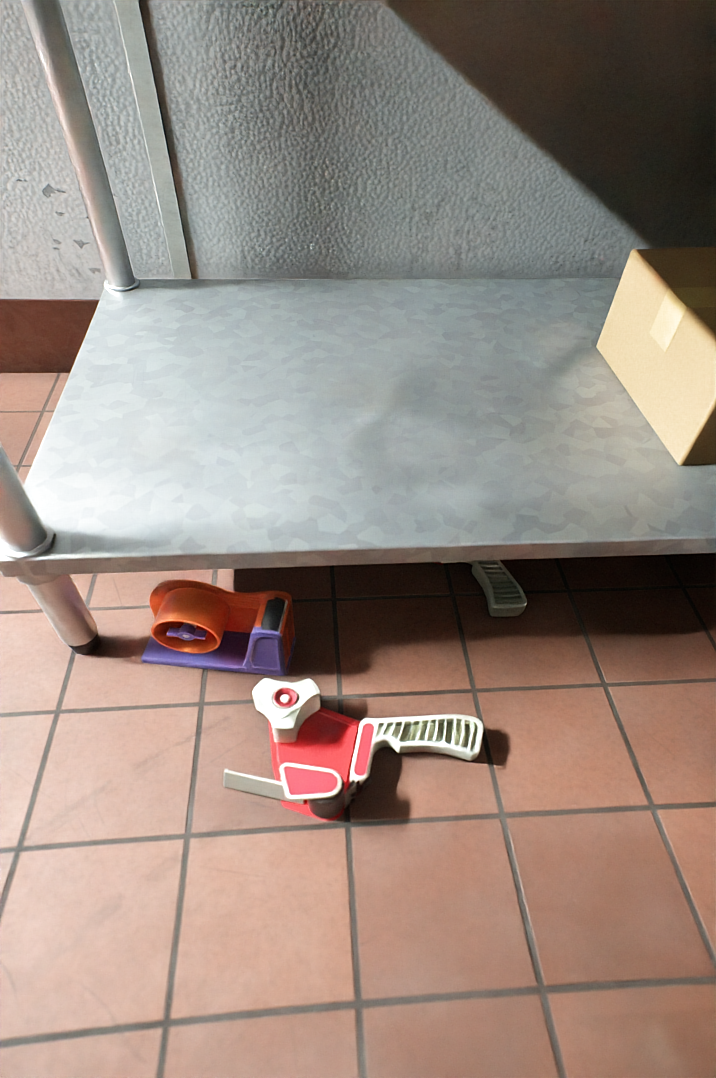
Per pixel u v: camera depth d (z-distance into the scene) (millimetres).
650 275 803
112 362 885
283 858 649
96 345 913
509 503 717
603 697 785
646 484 747
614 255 1126
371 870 644
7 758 710
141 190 992
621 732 754
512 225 1072
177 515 687
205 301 1012
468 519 698
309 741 728
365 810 683
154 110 914
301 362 901
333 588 887
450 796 696
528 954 601
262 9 844
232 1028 559
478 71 909
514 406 845
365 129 951
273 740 730
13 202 995
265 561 669
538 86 928
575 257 1123
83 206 1004
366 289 1058
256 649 746
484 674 801
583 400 859
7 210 1003
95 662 795
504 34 881
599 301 1054
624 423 827
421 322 989
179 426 793
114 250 979
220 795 689
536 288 1079
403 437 793
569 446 791
